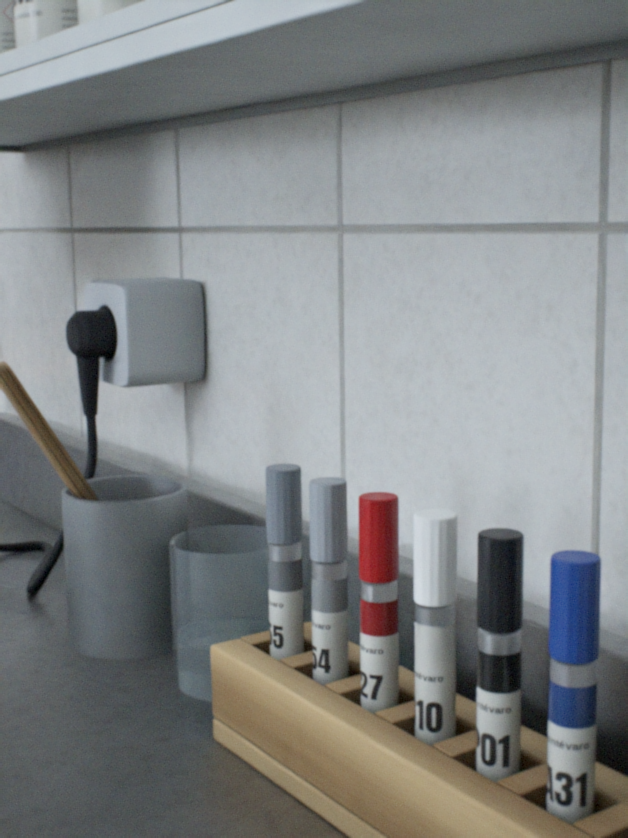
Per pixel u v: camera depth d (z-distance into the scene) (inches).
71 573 27.86
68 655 27.90
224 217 30.98
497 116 22.07
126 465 34.15
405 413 25.38
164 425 35.29
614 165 19.85
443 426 24.36
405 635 23.52
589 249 20.52
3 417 43.00
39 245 42.23
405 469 25.59
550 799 16.51
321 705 19.93
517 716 17.52
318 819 20.07
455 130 23.08
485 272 22.80
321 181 27.09
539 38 18.72
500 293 22.51
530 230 21.77
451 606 18.56
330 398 27.73
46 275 41.97
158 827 19.89
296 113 27.65
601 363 20.67
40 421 26.85
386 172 25.04
